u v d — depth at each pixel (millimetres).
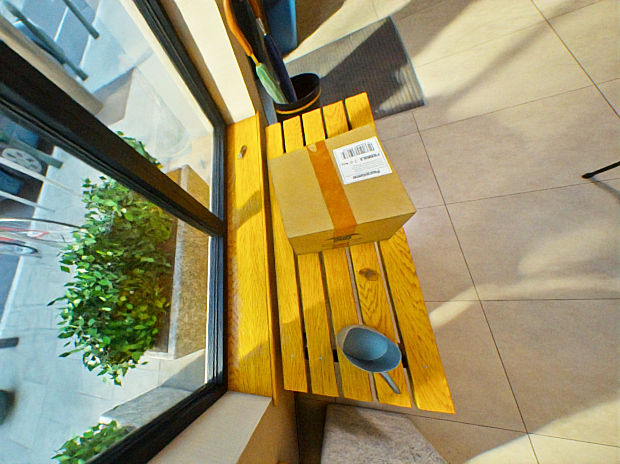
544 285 762
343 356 576
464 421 751
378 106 1197
